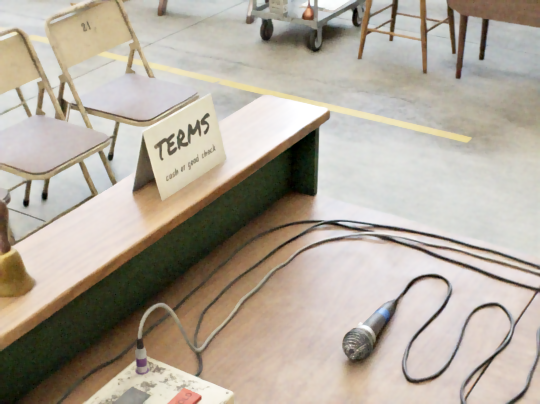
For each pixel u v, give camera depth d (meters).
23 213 3.895
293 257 1.881
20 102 4.470
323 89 5.067
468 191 4.049
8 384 1.485
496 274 1.821
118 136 4.550
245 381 1.553
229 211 1.931
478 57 5.492
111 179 3.724
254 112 2.019
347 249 1.914
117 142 4.490
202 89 5.072
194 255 1.859
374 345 1.636
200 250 1.873
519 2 4.759
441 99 4.941
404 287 1.779
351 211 2.051
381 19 6.116
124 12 3.912
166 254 1.773
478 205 3.940
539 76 5.225
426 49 5.218
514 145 4.449
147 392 1.450
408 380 1.554
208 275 1.821
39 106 3.637
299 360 1.601
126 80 3.924
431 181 4.131
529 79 5.186
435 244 1.920
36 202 3.974
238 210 1.961
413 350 1.624
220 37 5.814
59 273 1.471
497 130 4.598
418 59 5.466
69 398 1.517
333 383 1.548
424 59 5.234
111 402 1.430
